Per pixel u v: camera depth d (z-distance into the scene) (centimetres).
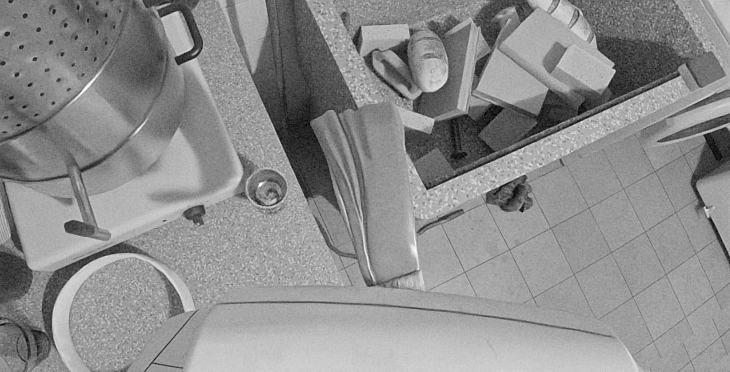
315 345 5.4
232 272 58.8
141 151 46.6
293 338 5.5
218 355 5.5
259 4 87.3
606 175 172.2
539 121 113.3
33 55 26.1
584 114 84.9
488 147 109.7
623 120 80.7
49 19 25.5
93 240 50.9
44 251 49.6
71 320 54.6
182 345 16.2
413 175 72.6
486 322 5.7
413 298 6.2
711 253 171.0
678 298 164.3
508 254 159.3
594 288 160.6
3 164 34.5
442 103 99.9
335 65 77.0
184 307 53.1
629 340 157.7
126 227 51.8
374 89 75.3
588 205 168.0
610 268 163.3
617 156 174.9
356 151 20.4
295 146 158.3
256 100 64.8
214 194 54.5
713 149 182.8
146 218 52.4
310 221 61.7
